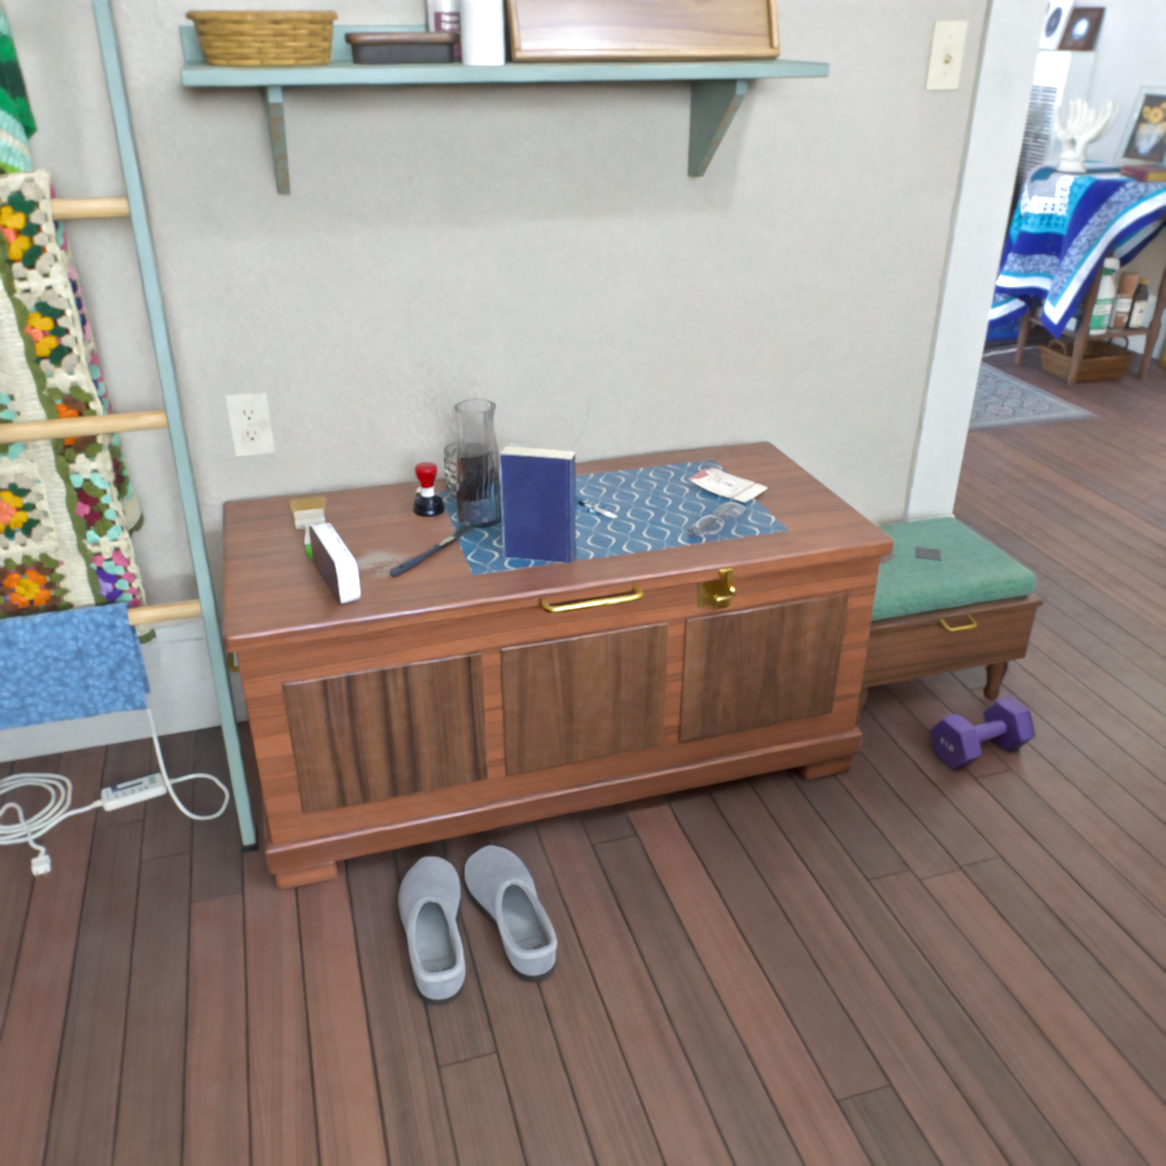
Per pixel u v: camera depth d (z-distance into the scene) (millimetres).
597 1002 1524
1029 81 1984
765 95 1868
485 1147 1329
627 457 2054
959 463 2361
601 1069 1428
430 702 1627
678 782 1855
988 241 2118
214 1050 1452
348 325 1838
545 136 1789
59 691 1662
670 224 1926
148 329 1744
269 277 1762
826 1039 1471
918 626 1999
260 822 1860
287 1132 1346
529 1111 1373
